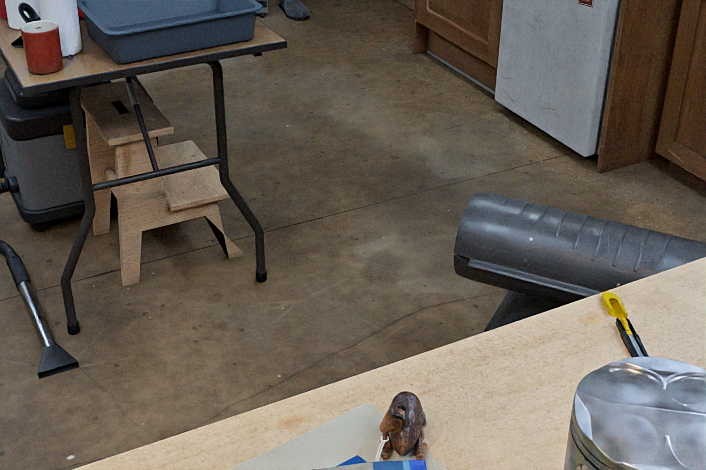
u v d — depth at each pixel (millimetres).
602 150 3257
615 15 3065
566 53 3257
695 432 460
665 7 3077
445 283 2730
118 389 2331
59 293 2668
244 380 2366
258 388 2341
